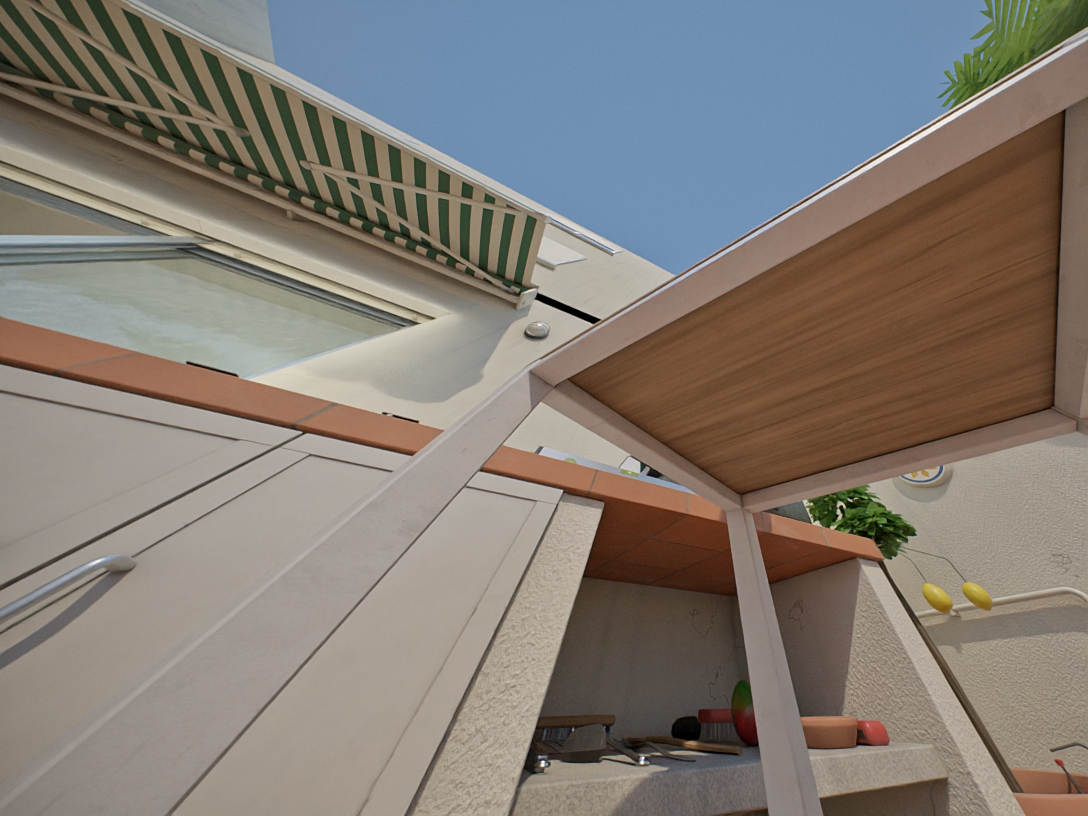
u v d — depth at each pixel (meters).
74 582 0.202
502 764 0.248
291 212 1.496
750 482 0.413
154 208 1.190
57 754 0.061
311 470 0.336
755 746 0.479
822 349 0.259
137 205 1.183
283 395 0.385
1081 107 0.148
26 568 0.211
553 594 0.362
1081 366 0.248
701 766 0.331
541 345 1.678
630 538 0.621
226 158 1.475
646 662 0.719
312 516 0.305
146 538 0.245
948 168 0.151
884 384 0.288
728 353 0.261
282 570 0.095
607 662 0.685
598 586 0.806
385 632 0.266
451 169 1.291
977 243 0.200
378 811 0.200
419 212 1.596
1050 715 0.808
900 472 0.352
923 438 0.348
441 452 0.152
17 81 1.217
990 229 0.194
